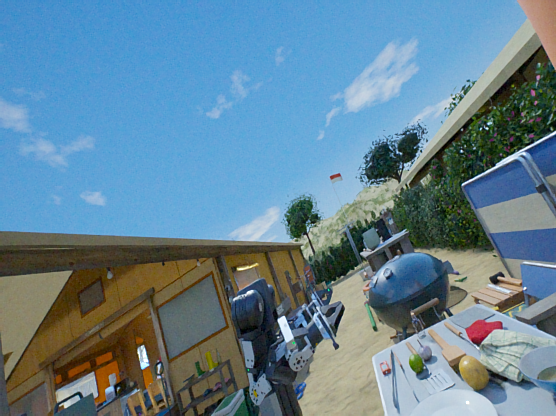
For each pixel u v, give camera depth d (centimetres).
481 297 188.4
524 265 159.9
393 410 85.7
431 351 101.0
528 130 273.6
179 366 401.8
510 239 184.9
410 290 148.6
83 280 477.1
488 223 203.9
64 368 607.7
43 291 463.0
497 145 329.8
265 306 93.8
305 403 292.4
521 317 119.3
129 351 734.0
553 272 136.7
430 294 146.5
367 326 414.5
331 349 409.7
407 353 114.4
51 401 456.6
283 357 75.2
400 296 150.8
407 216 754.9
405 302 149.5
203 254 357.5
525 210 159.6
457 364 88.0
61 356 469.2
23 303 442.7
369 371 278.2
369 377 266.9
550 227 145.8
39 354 485.2
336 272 1253.3
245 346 83.1
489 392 71.2
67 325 474.0
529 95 268.1
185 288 413.6
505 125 293.3
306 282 815.9
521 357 69.7
